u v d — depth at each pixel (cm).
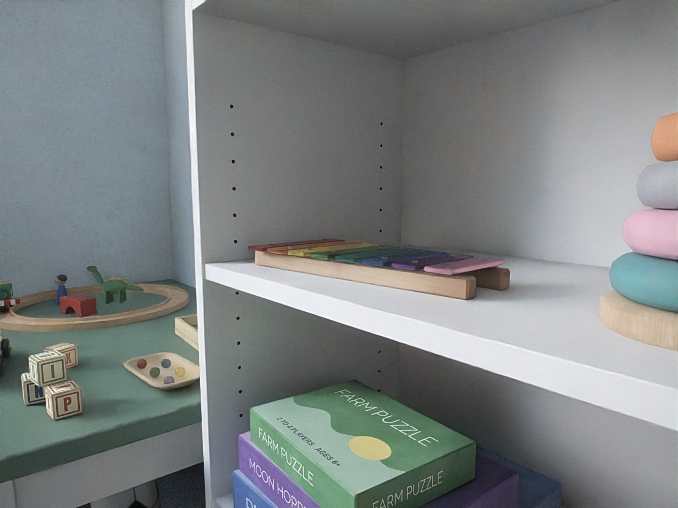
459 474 46.9
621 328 28.3
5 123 130.3
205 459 61.5
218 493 61.8
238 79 57.9
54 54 135.8
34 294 130.1
